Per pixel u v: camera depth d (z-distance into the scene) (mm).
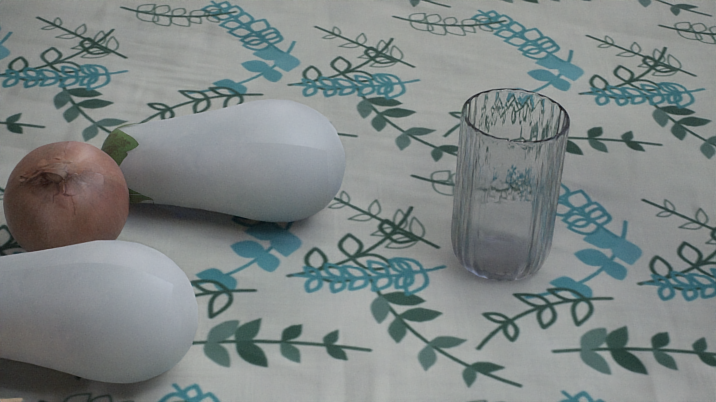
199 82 1161
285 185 967
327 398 869
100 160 938
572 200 1054
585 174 1083
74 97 1132
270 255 981
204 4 1269
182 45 1208
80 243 863
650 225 1034
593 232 1023
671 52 1245
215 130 976
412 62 1206
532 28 1266
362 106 1144
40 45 1195
